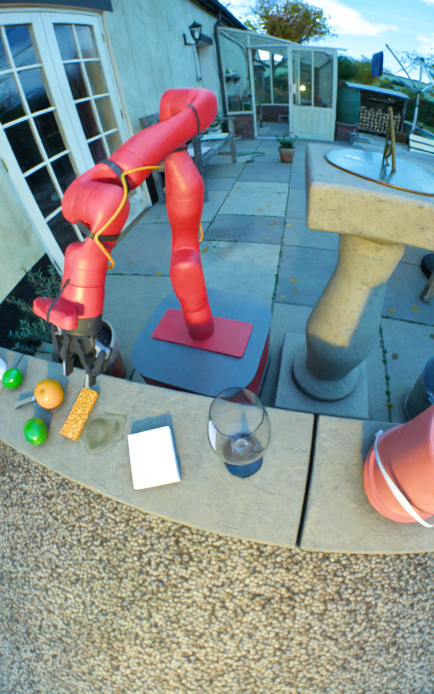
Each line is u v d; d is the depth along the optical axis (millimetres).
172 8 1480
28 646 412
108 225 313
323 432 457
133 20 1165
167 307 1068
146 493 423
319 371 900
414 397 874
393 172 375
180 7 1581
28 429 458
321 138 3984
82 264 341
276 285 1523
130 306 1549
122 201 309
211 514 393
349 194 340
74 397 559
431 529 308
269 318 975
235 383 829
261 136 4428
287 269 1602
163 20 1480
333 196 351
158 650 474
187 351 923
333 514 366
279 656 440
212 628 526
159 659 451
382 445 374
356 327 670
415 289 1403
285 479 416
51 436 502
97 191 295
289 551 664
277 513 383
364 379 995
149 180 2309
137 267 1794
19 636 432
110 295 1641
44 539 711
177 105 375
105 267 375
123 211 326
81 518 770
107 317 1517
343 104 3517
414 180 353
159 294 1582
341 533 344
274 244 1789
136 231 2150
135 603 583
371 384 1079
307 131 3956
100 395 556
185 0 1578
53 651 422
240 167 3014
